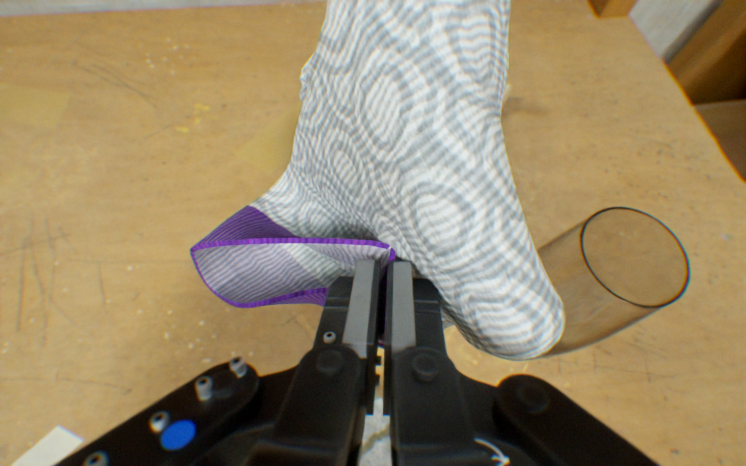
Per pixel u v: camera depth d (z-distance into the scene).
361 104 0.095
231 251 0.152
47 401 0.290
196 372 0.306
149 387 0.299
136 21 0.468
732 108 0.819
